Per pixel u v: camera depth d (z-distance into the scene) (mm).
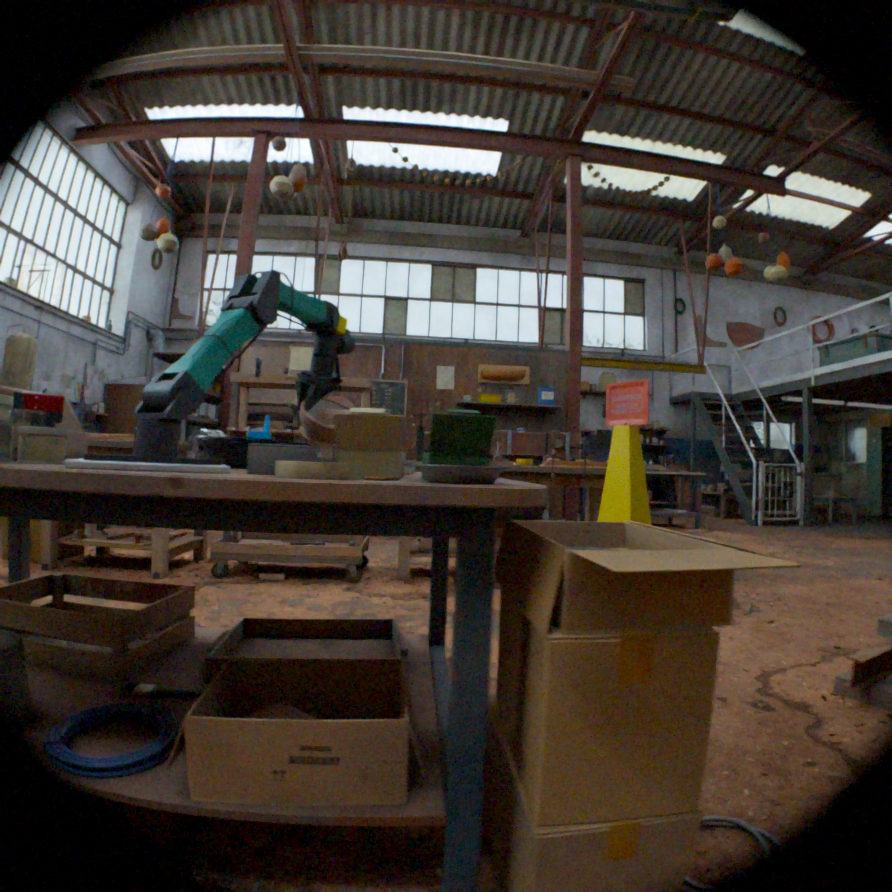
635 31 4036
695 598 616
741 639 1964
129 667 960
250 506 623
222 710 761
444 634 1359
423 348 5552
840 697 1321
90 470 551
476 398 5582
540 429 5639
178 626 1172
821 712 1259
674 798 579
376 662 860
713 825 827
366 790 639
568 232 5863
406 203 8302
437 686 1091
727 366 9153
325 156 6940
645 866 568
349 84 5900
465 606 638
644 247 9176
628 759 578
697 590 617
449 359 5575
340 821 608
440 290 8829
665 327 9123
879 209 7468
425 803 650
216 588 2529
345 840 804
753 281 9392
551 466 2920
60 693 839
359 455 730
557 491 5619
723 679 1564
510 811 688
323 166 6644
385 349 5508
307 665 841
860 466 8316
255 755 619
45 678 887
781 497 6901
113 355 6733
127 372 7147
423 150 7096
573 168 5838
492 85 5790
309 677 840
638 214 8381
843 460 8751
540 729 580
